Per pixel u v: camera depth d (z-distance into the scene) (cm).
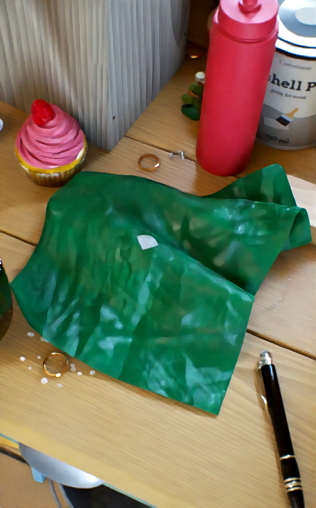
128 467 53.0
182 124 71.8
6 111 71.9
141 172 68.3
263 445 54.2
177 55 73.9
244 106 60.7
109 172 68.1
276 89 64.7
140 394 56.1
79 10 57.4
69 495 100.2
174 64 74.3
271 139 69.6
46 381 56.4
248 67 57.1
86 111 66.6
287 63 61.9
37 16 60.6
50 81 66.1
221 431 54.7
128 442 54.0
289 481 51.7
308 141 69.7
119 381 56.7
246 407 55.8
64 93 66.3
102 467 53.4
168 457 53.5
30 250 63.1
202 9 81.3
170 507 53.9
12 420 54.7
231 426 55.0
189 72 75.8
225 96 59.9
